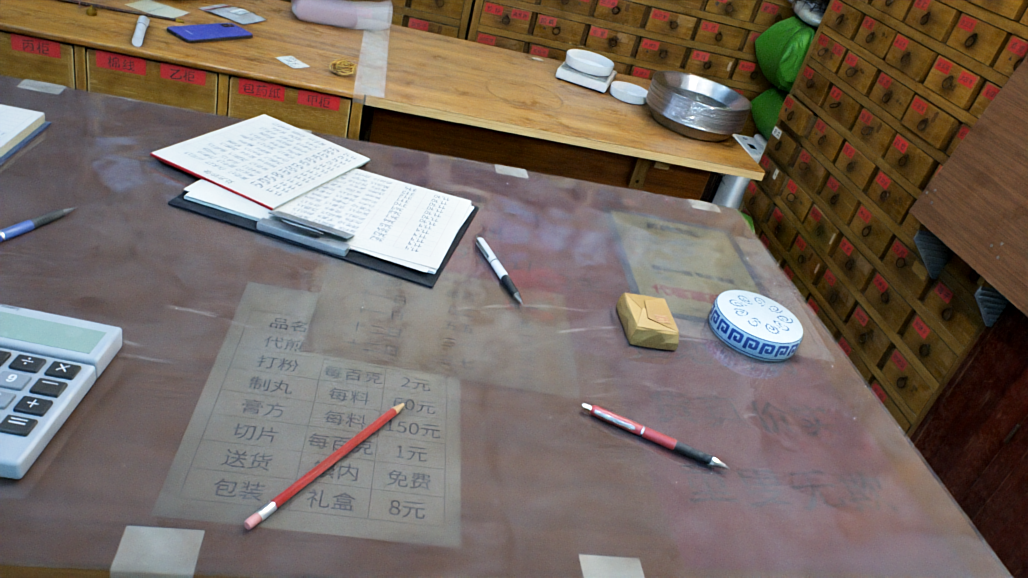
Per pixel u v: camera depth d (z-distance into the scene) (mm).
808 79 2593
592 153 1832
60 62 1450
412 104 1562
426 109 1570
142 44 1473
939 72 2006
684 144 1764
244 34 1634
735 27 2886
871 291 2142
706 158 1720
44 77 1461
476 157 1803
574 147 1818
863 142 2270
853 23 2392
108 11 1574
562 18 2797
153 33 1534
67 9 1528
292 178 939
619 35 2851
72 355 594
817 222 2421
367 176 1001
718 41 2899
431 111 1574
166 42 1511
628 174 1873
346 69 1593
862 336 2149
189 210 842
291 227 844
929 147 2007
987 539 1611
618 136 1699
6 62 1439
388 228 902
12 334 596
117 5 1616
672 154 1690
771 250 2661
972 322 1795
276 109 1544
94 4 1571
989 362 1697
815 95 2540
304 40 1722
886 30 2242
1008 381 1643
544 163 1831
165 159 903
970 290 1809
